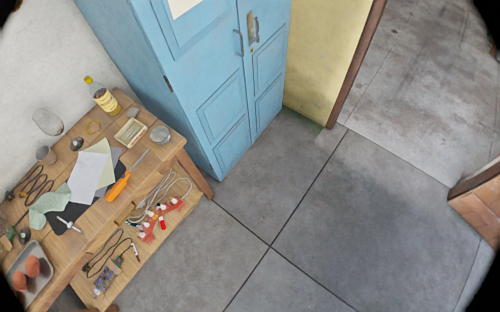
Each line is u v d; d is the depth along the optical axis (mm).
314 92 1615
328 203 1567
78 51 874
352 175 1641
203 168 1624
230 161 1540
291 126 1860
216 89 987
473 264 1283
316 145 1768
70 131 1007
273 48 1188
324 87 1519
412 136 1739
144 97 1147
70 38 821
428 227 1433
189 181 1504
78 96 975
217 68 916
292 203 1586
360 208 1534
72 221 813
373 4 940
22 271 734
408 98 1901
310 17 1196
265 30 1048
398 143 1722
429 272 1310
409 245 1397
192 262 1464
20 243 786
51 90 863
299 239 1480
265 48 1126
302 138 1804
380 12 948
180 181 1515
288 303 1320
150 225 1277
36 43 727
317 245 1454
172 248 1512
